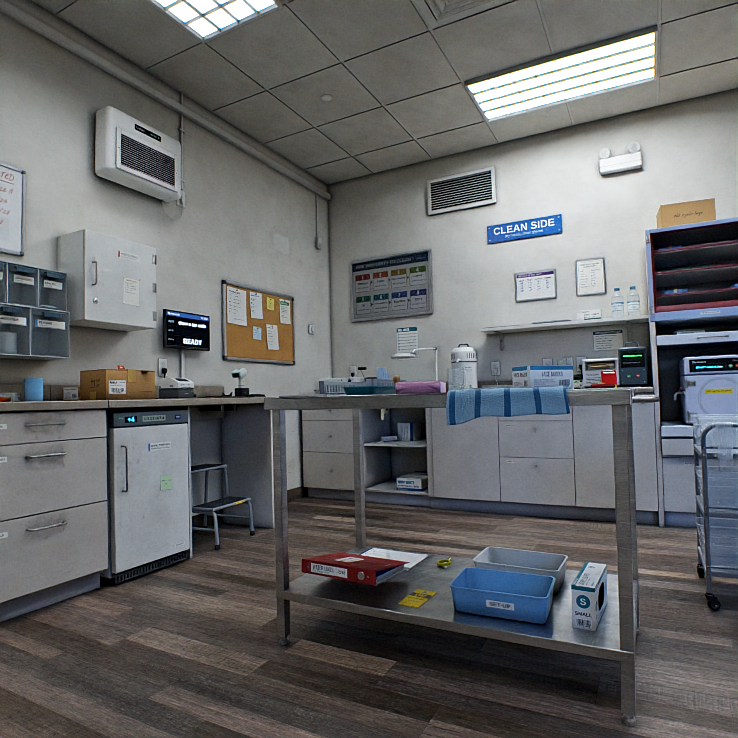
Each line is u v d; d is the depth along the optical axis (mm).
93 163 3063
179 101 3671
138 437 2692
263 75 3506
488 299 4585
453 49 3285
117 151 3024
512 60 3406
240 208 4202
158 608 2269
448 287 4760
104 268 2828
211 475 3800
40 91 2789
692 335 3341
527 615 1577
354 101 3857
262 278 4411
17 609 2193
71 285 2778
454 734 1368
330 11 2926
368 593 1862
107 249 2849
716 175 3800
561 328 4276
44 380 2760
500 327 4279
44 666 1763
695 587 2324
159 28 3011
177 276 3600
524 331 4424
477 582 1833
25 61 2720
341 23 3027
